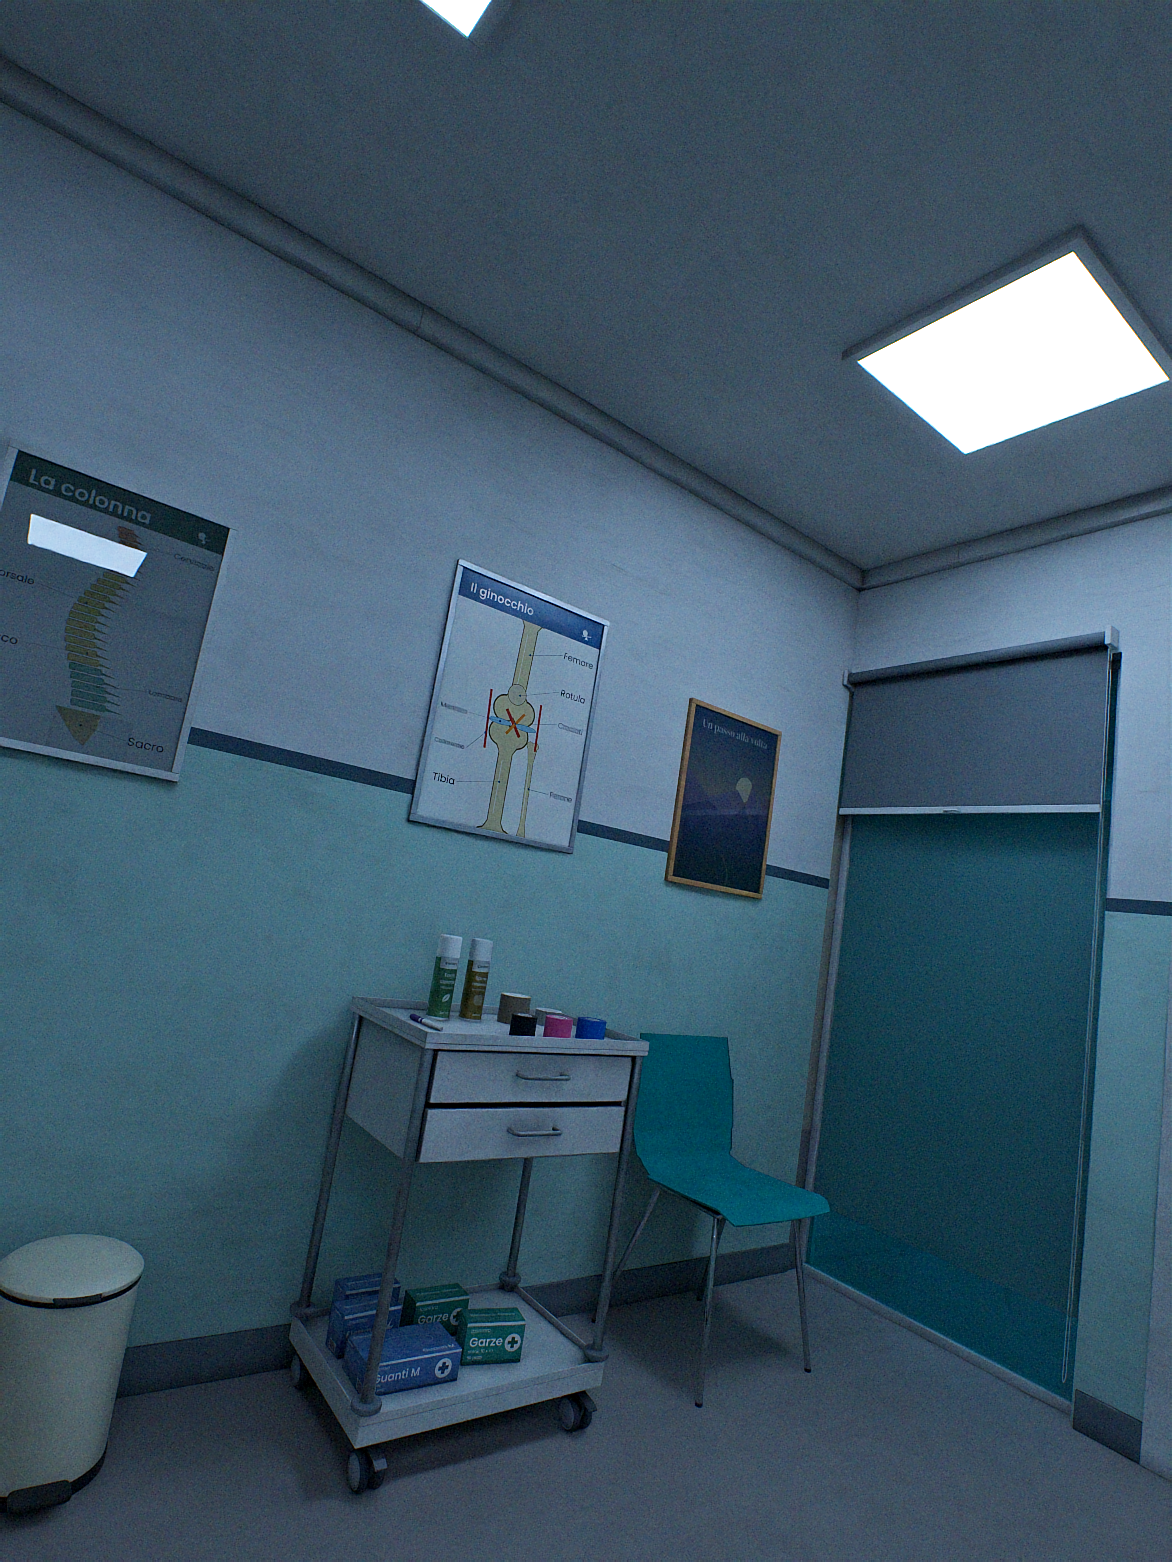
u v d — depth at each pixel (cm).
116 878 175.3
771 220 177.1
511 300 213.5
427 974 217.5
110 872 174.7
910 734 302.2
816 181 166.1
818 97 149.0
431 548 222.7
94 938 172.4
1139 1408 205.8
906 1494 178.9
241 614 192.7
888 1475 184.9
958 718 288.1
